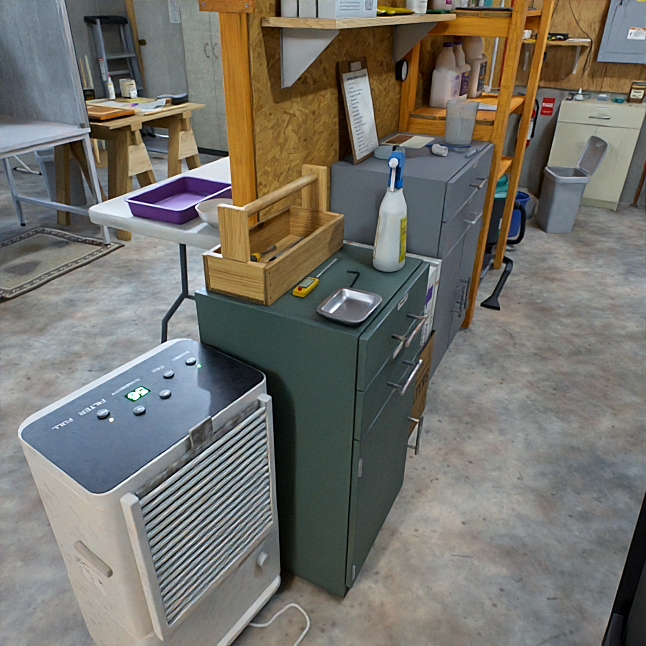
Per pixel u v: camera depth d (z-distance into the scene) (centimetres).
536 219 390.5
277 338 110.6
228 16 126.5
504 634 135.8
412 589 145.8
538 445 194.0
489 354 243.8
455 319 234.7
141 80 578.1
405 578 148.5
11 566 149.9
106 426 96.4
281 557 147.7
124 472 87.1
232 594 123.2
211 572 111.5
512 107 248.1
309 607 141.1
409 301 121.8
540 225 381.9
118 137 332.3
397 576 149.0
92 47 537.2
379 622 137.9
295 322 106.4
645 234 374.5
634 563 78.5
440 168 181.2
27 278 301.2
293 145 158.5
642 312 279.2
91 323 261.9
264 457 113.0
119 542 89.3
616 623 72.9
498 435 198.2
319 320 105.9
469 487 176.8
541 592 145.6
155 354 116.0
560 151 412.2
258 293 110.1
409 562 152.8
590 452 191.4
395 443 145.3
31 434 94.3
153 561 93.5
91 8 525.9
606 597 144.6
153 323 262.8
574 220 370.3
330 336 104.0
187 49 501.8
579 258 337.4
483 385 224.0
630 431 201.1
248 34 128.6
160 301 281.9
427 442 194.5
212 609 118.0
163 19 547.5
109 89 504.4
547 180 369.4
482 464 185.7
